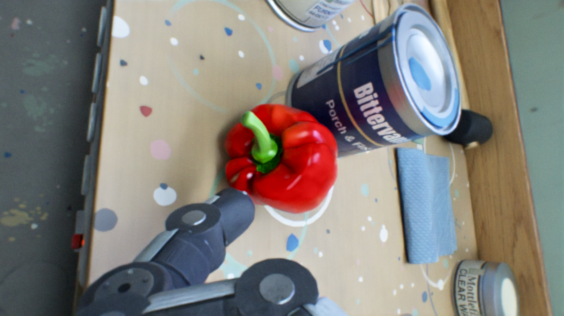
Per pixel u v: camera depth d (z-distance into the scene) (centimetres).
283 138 19.9
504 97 51.9
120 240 18.9
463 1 59.2
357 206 34.1
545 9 50.2
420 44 23.7
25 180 83.7
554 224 46.7
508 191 50.1
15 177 82.5
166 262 10.4
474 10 57.3
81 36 97.8
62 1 96.0
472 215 54.2
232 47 26.6
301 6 29.0
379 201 37.0
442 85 25.1
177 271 10.4
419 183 39.3
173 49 23.1
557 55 48.4
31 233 82.8
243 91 26.6
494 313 39.9
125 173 19.7
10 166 82.2
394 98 20.9
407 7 22.7
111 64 20.2
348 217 32.9
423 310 39.4
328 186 22.0
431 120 21.8
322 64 26.5
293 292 7.6
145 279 9.2
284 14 30.4
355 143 26.4
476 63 56.1
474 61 56.4
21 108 85.5
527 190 48.1
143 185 20.2
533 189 49.2
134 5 21.7
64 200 88.5
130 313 7.2
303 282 7.9
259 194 19.3
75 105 93.9
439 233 44.3
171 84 22.6
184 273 10.5
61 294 84.8
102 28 26.4
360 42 23.1
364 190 35.4
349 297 31.1
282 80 29.8
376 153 38.1
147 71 21.6
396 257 37.4
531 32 51.5
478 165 54.2
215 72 25.1
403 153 40.1
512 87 51.3
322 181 20.8
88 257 18.0
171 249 10.9
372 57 21.4
